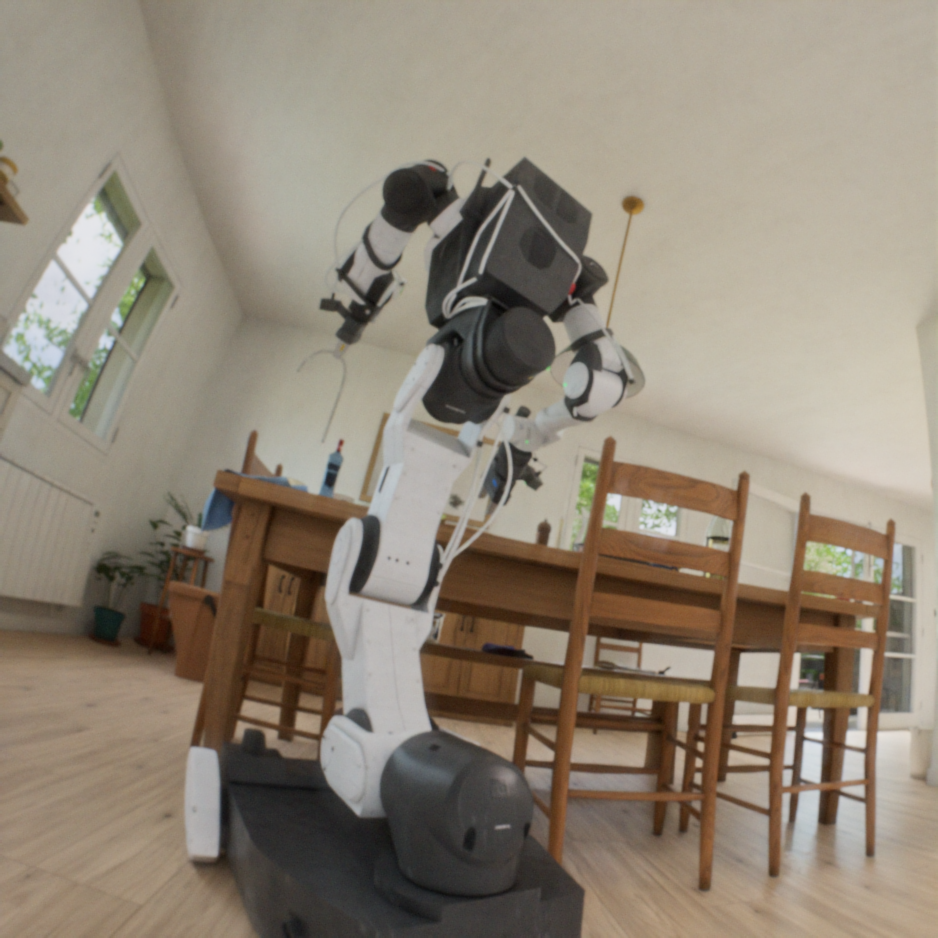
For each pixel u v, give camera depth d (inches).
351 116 68.44
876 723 52.16
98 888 13.41
